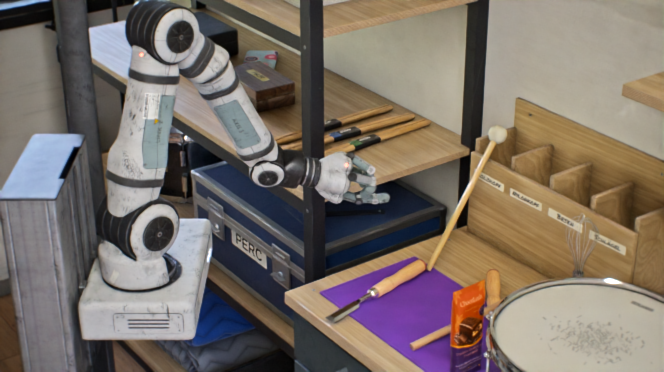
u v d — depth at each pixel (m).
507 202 2.579
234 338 3.602
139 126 2.030
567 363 1.995
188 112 2.987
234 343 3.593
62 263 2.021
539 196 2.488
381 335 2.336
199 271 2.193
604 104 2.458
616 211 2.428
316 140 2.502
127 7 4.029
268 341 3.641
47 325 2.077
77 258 2.108
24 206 1.970
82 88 2.187
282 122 2.931
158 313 2.088
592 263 2.412
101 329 2.104
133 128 2.033
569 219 2.431
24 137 3.982
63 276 2.032
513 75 2.661
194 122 2.931
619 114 2.431
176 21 1.983
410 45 2.940
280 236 2.787
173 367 3.602
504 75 2.686
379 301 2.448
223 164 3.119
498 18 2.651
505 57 2.667
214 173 3.075
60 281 2.036
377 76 3.090
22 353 2.104
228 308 3.513
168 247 2.130
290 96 3.017
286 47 3.420
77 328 2.125
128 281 2.103
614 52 2.397
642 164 2.398
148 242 2.082
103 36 3.497
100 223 2.108
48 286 2.040
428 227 2.900
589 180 2.527
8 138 3.948
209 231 2.341
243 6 2.576
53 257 2.016
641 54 2.340
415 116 2.964
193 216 3.376
